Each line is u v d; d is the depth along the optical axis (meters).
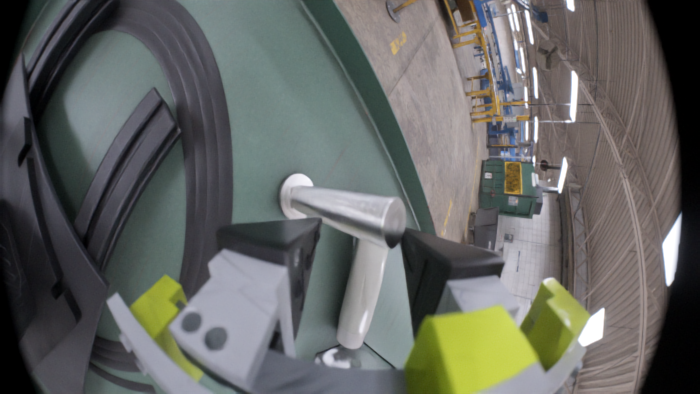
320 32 0.168
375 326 0.255
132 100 0.067
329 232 0.190
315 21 0.162
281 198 0.146
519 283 3.397
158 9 0.064
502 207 4.538
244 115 0.131
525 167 3.893
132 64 0.060
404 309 0.312
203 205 0.113
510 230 4.512
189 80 0.097
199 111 0.106
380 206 0.074
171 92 0.089
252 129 0.136
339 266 0.201
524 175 3.825
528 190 3.516
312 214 0.120
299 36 0.154
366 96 0.201
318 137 0.176
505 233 4.532
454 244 0.061
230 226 0.053
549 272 2.646
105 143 0.053
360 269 0.175
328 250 0.190
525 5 2.583
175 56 0.085
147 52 0.068
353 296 0.177
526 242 3.797
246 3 0.116
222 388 0.111
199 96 0.104
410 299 0.067
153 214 0.086
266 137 0.144
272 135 0.148
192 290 0.105
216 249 0.120
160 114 0.071
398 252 0.276
